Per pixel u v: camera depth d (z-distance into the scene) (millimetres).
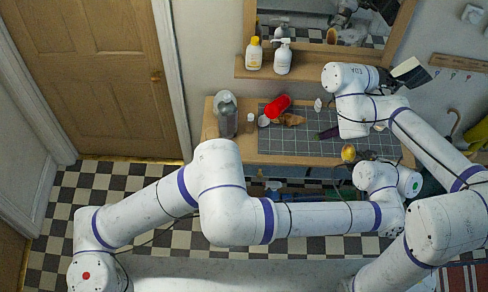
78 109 2146
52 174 2447
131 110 2144
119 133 2340
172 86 1795
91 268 1168
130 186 2476
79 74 1863
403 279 865
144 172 2534
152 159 2584
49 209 2361
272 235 965
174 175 1070
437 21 1373
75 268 1164
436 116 1918
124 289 1332
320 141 1702
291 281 1446
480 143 1957
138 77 1882
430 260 685
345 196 2308
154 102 2074
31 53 1717
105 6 1500
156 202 1081
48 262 2171
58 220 2324
